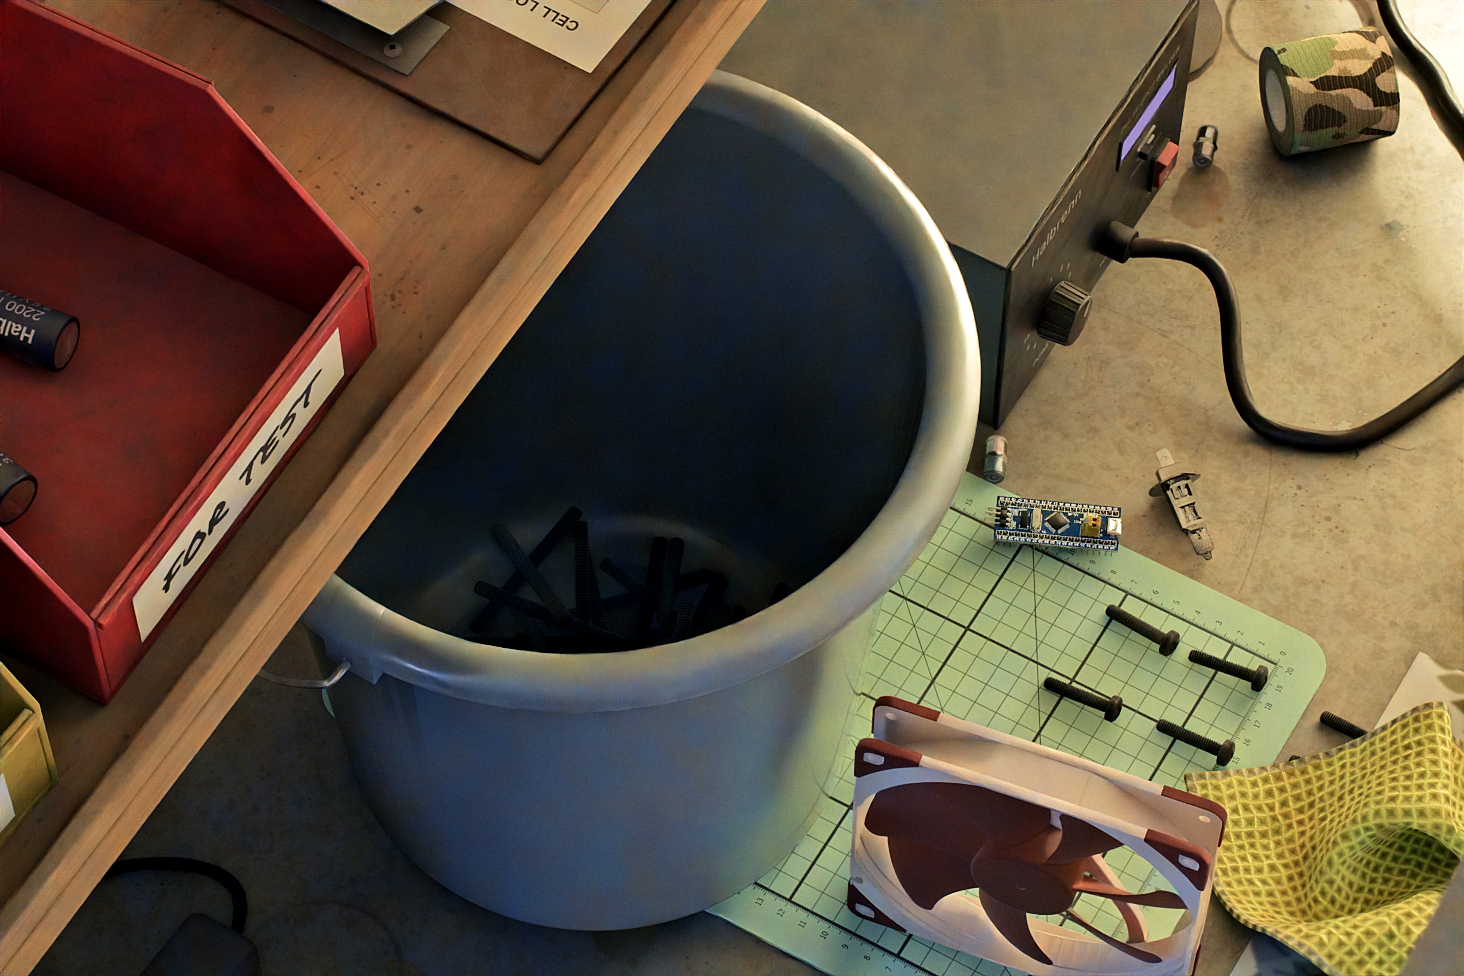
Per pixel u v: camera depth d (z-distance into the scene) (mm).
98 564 1290
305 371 1293
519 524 1837
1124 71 1827
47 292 1345
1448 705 1800
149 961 1734
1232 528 1849
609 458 1816
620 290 1730
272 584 1277
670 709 1550
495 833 1653
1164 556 1841
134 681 1273
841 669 1624
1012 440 1874
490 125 1383
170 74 1271
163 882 1754
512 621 1813
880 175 1610
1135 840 1608
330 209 1368
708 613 1806
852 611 1513
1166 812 1624
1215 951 1738
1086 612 1822
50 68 1305
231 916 1745
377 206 1369
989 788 1617
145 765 1246
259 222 1312
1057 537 1831
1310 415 1882
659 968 1733
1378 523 1851
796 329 1701
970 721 1793
